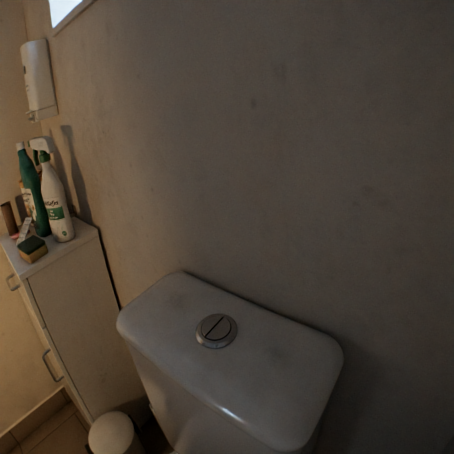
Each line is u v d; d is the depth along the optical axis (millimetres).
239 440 351
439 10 196
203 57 398
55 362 836
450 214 251
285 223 406
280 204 401
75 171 837
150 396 539
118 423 846
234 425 326
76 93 683
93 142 697
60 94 754
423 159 256
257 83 359
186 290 533
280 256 432
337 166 328
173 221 578
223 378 363
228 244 497
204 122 440
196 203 515
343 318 391
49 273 716
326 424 488
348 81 284
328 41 281
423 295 298
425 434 343
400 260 308
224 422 357
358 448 451
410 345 327
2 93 805
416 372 330
